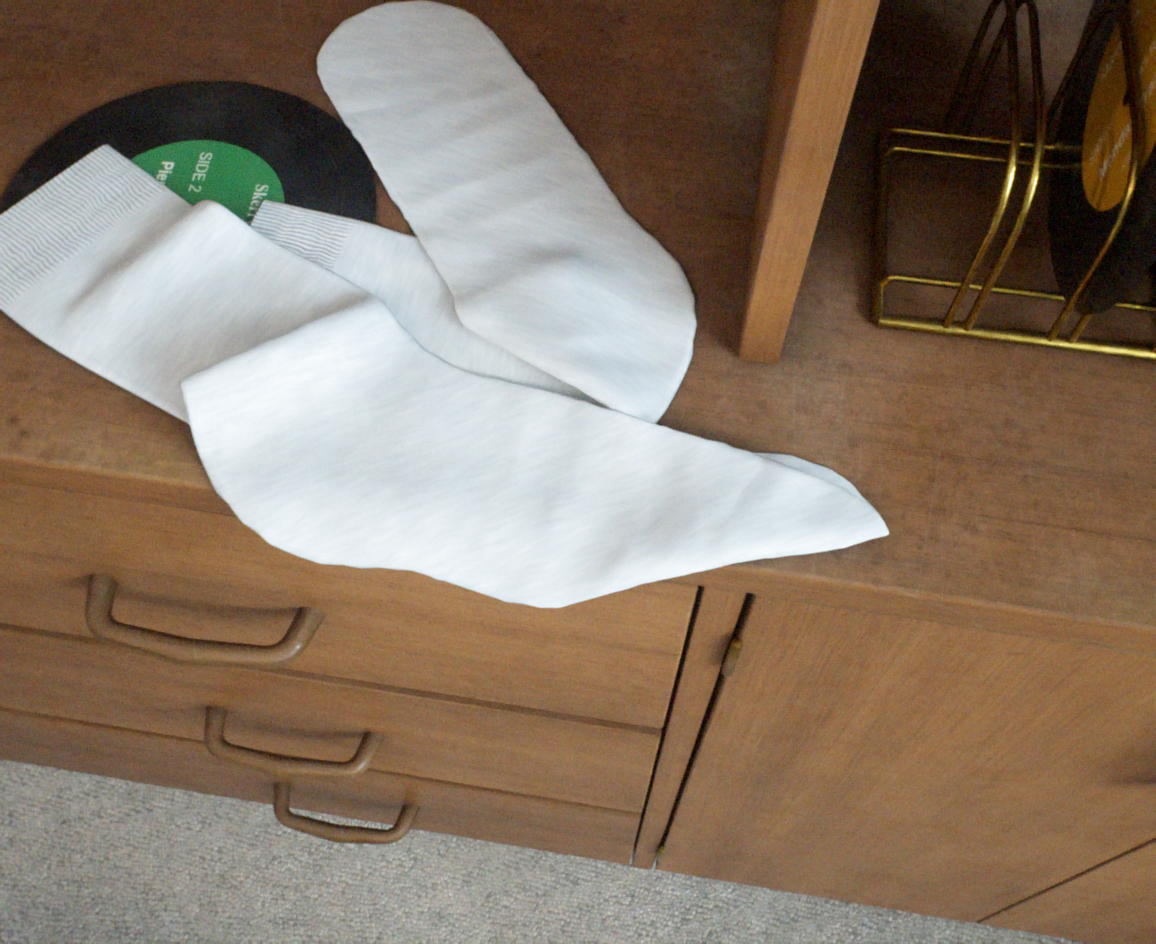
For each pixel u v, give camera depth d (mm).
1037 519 467
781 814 782
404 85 580
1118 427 489
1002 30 510
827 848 846
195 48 595
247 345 496
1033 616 449
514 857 1112
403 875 1103
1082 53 514
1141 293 525
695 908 1092
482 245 528
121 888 1093
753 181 555
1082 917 911
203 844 1114
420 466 472
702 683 590
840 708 581
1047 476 477
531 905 1091
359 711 727
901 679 534
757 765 691
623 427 472
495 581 463
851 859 864
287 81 584
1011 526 465
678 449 471
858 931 1084
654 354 501
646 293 517
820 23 347
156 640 567
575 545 456
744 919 1088
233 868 1104
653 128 571
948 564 456
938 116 578
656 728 677
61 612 648
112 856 1108
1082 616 447
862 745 626
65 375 494
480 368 496
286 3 613
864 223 543
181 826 1122
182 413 484
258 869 1104
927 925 1087
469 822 970
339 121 571
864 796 712
